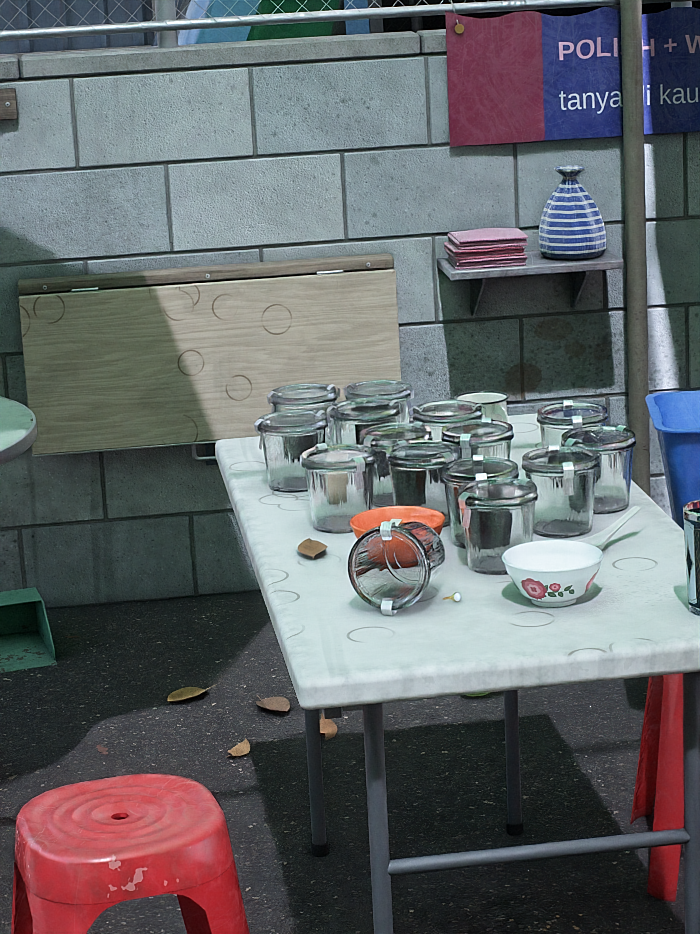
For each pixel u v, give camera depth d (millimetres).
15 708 4704
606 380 5365
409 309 5261
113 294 5069
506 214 5234
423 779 4230
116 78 5046
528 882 3778
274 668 4864
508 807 3956
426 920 3660
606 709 4530
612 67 5160
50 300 5055
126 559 5329
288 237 5184
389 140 5158
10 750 4475
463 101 5138
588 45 5141
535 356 5329
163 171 5112
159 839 2942
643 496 3343
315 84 5105
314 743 3865
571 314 5319
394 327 5164
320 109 5121
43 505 5270
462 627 2809
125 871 2897
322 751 4390
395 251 5223
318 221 5183
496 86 5137
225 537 5346
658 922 3610
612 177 5243
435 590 2959
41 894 2919
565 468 3111
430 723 4506
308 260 5174
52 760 4413
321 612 2894
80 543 5305
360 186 5176
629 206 5176
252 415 5168
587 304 5313
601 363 5353
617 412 5388
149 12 11206
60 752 4452
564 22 5123
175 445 5160
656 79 5175
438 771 4264
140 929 3679
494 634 2778
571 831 3968
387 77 5121
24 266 5128
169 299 5087
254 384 5153
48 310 5059
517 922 3636
